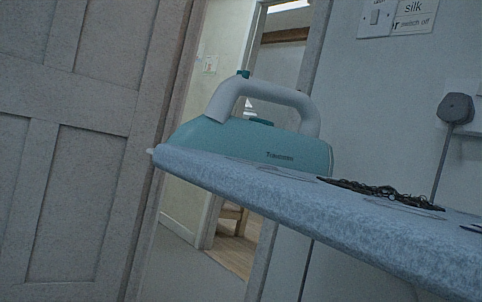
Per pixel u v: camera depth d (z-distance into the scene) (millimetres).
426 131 750
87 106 1508
